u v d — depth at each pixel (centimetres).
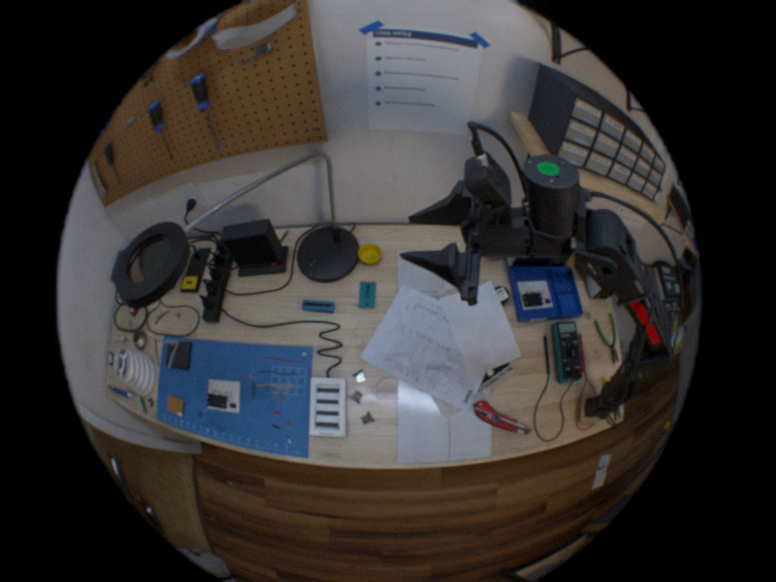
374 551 111.3
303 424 65.3
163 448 98.0
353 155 66.9
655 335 25.4
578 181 21.7
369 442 63.5
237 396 67.6
